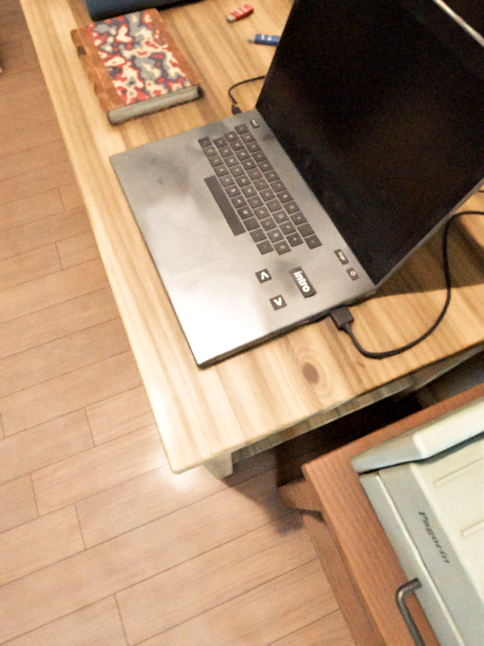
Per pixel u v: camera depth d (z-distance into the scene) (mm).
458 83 337
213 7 720
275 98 540
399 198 412
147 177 536
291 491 822
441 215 377
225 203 516
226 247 492
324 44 449
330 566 856
